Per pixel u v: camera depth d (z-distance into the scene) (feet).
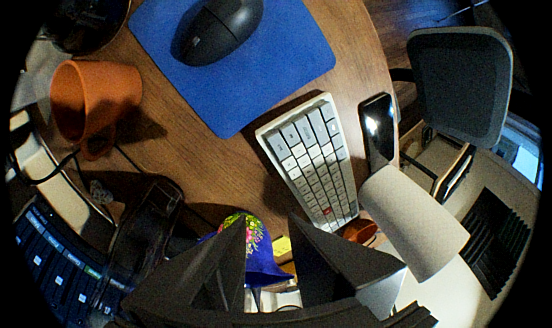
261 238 0.671
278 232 1.047
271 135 0.570
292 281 1.262
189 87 0.487
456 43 0.399
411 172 3.321
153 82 0.445
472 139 0.741
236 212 0.828
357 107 0.667
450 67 0.608
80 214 0.523
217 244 0.175
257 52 0.473
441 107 0.994
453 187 1.620
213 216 0.855
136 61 0.376
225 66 0.479
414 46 0.830
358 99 0.646
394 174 0.805
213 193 0.768
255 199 0.839
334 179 0.759
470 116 0.657
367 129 0.708
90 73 0.168
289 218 0.309
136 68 0.391
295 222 0.263
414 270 0.452
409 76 1.340
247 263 0.536
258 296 1.505
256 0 0.298
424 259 0.410
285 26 0.433
